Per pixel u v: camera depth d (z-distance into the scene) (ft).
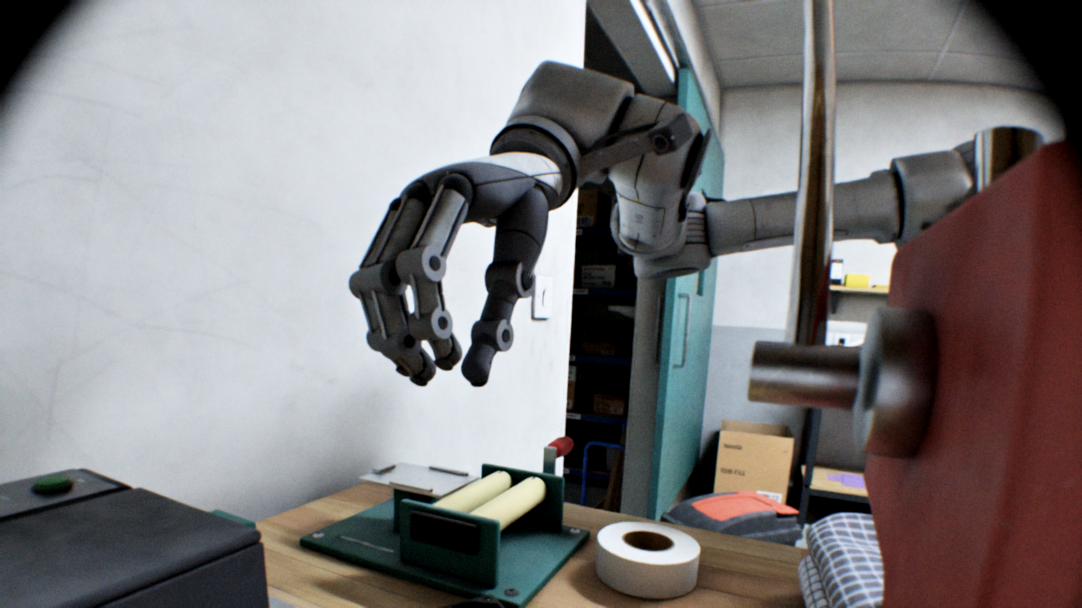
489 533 1.281
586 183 12.072
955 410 0.259
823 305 0.379
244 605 0.726
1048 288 0.173
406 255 0.807
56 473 0.910
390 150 2.199
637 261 2.290
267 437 1.825
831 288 9.563
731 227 2.127
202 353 1.569
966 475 0.232
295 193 1.801
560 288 4.018
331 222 1.967
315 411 2.010
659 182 1.249
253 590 0.738
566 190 1.166
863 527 1.220
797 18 7.539
